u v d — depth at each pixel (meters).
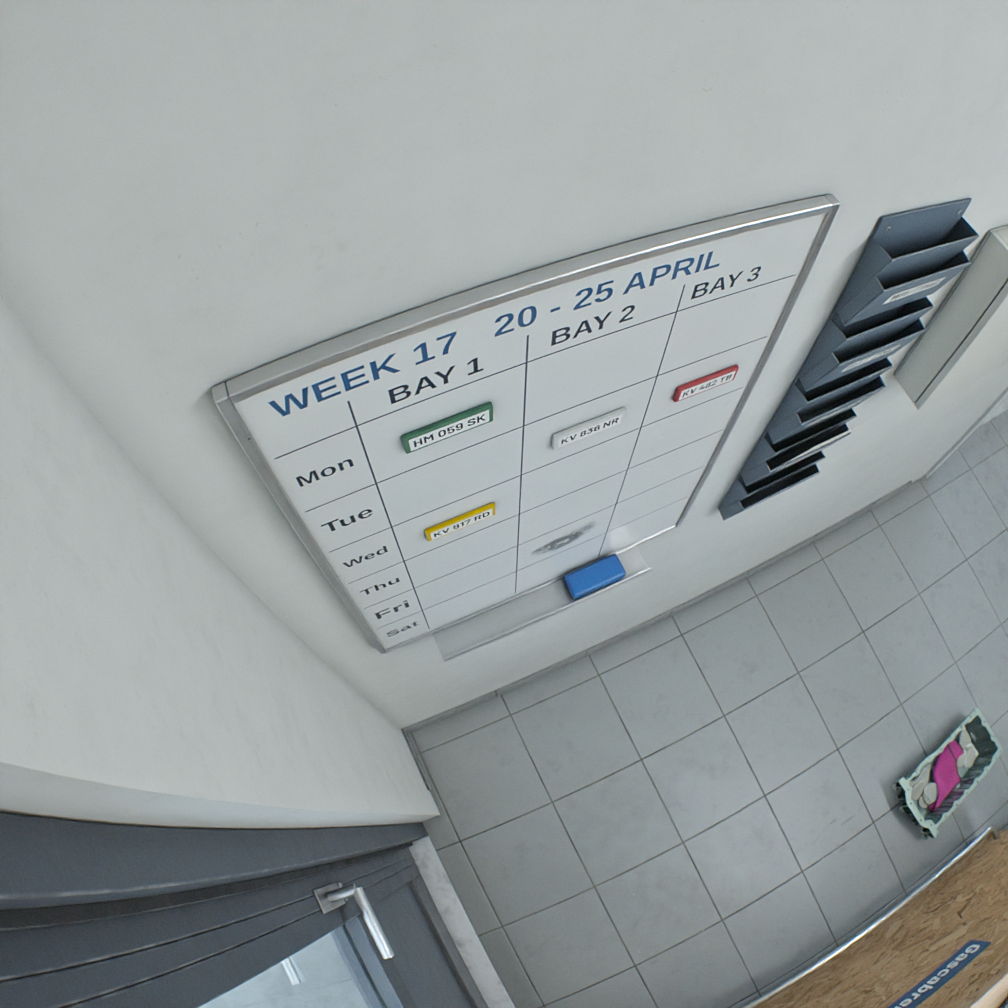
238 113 0.320
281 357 0.508
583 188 0.489
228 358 0.481
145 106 0.286
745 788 1.989
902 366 1.149
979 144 0.621
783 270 0.679
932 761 1.980
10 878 0.222
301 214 0.403
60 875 0.264
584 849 1.914
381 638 1.135
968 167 0.658
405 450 0.664
